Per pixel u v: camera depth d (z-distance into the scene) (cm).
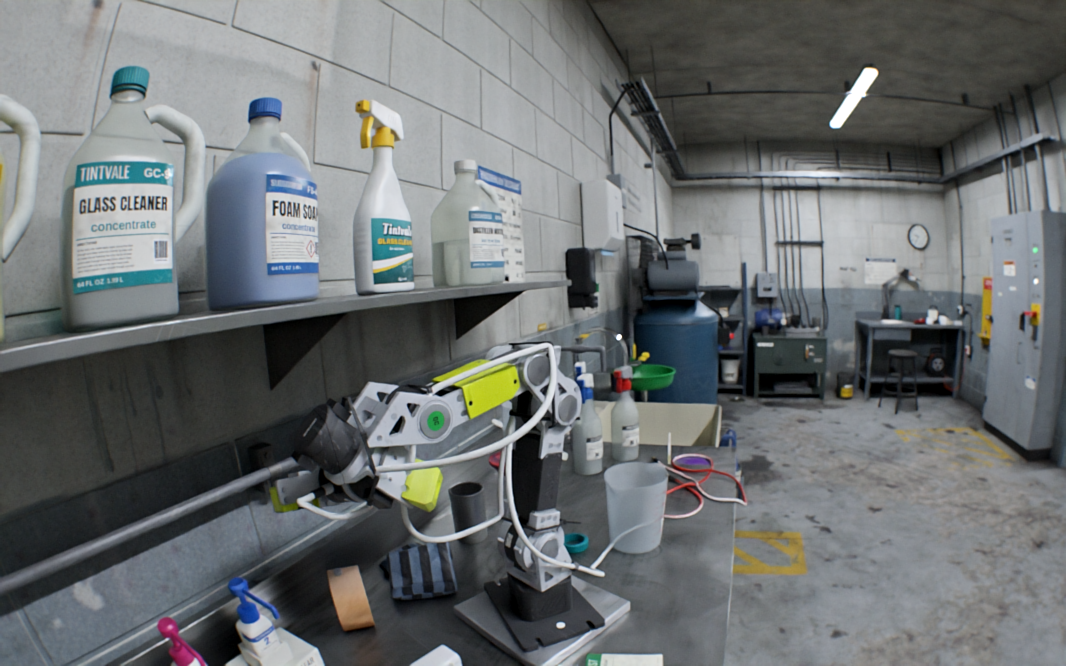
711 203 542.6
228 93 51.5
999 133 259.1
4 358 14.2
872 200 469.3
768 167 511.1
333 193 75.3
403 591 68.9
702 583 71.5
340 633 59.4
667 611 65.3
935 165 424.7
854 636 139.2
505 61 135.1
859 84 282.2
